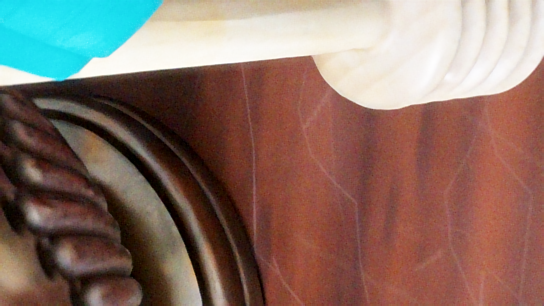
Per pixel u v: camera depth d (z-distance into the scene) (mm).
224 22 129
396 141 184
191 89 205
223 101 202
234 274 195
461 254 180
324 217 193
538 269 173
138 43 120
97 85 217
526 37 163
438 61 150
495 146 175
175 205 195
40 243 149
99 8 94
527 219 174
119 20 97
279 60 195
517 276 175
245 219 202
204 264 193
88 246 155
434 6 149
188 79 205
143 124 206
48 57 96
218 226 196
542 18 166
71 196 161
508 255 176
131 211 196
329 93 190
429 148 181
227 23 129
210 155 204
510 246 176
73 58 98
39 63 96
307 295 196
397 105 154
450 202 180
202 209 196
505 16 158
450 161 180
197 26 126
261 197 199
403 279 186
